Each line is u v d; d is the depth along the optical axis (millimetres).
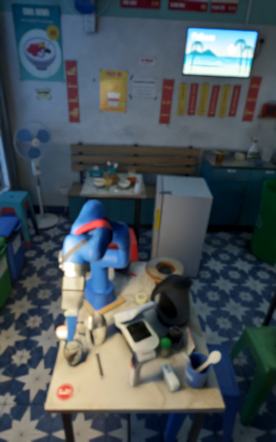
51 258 2794
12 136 3223
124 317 1021
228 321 2149
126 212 3310
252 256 2961
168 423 1380
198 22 2723
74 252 759
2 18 2672
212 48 2764
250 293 2443
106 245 800
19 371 1725
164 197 2227
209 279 2595
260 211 2825
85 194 2457
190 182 2490
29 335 1967
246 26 2747
